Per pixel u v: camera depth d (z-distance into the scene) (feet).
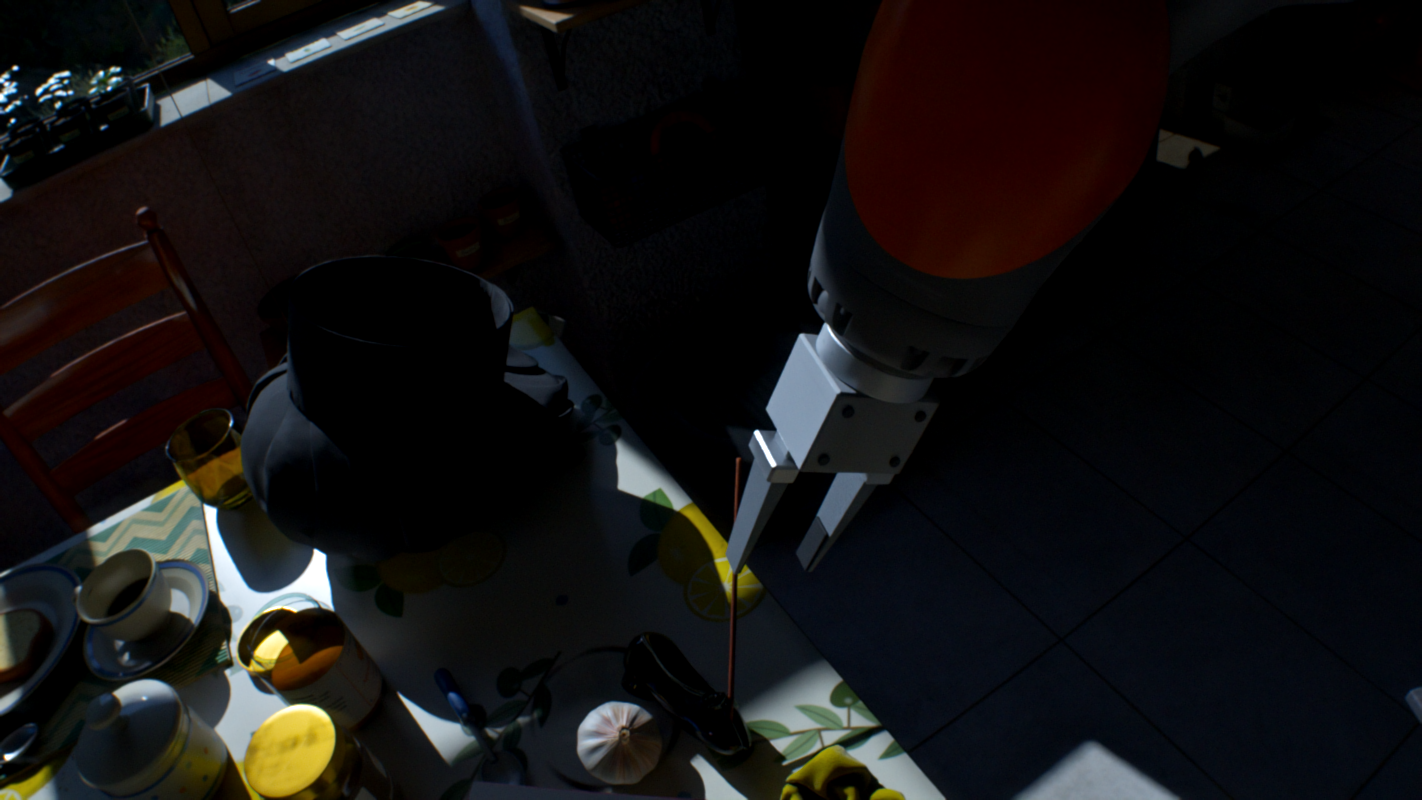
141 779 1.818
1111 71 0.974
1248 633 4.442
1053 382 6.180
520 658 2.216
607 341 6.304
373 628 2.358
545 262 6.609
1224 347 6.126
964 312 1.225
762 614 2.203
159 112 4.911
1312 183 7.513
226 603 2.506
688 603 2.265
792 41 5.828
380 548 2.306
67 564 2.725
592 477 2.665
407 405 2.272
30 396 3.709
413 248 5.735
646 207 5.573
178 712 1.935
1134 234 7.340
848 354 1.383
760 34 6.139
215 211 5.164
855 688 4.704
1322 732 3.928
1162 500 5.237
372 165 5.567
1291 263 6.701
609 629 2.243
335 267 2.567
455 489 2.314
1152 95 1.034
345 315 2.677
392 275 2.706
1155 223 7.413
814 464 1.460
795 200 6.874
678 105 5.627
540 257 6.567
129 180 4.787
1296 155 7.911
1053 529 5.244
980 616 4.894
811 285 1.368
